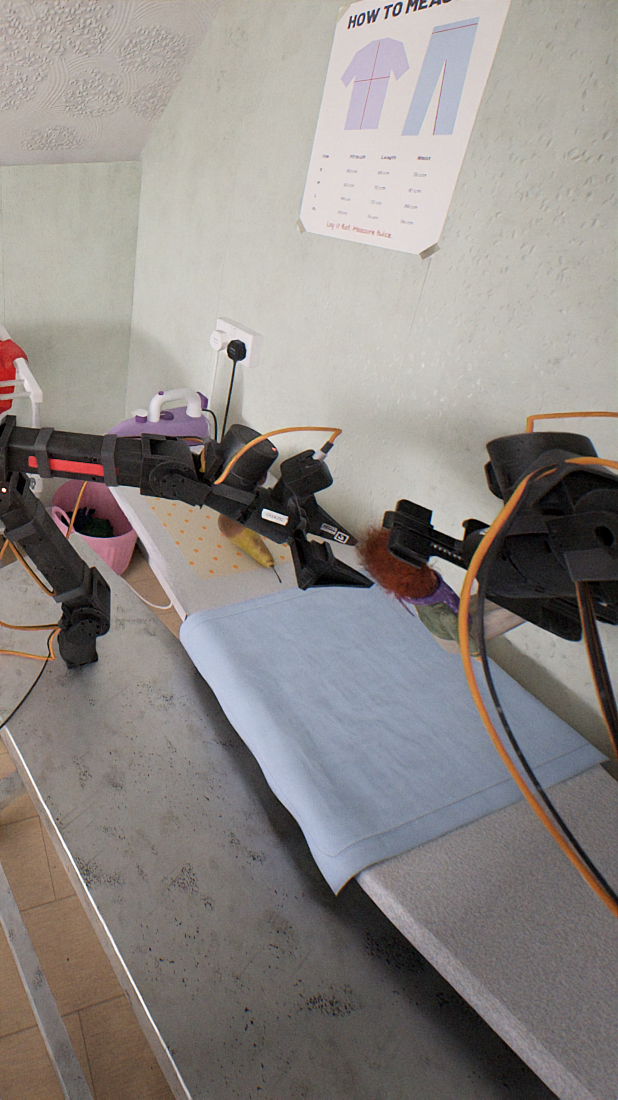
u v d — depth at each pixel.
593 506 0.328
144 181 1.726
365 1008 0.460
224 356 1.357
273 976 0.479
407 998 0.465
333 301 0.985
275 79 1.084
